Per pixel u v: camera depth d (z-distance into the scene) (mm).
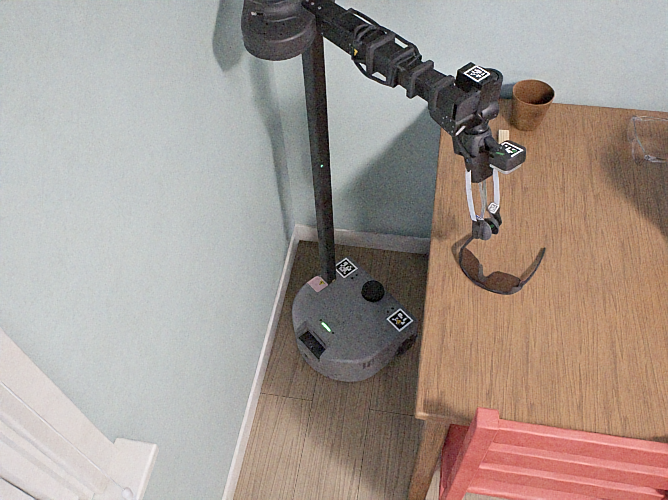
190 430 1308
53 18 679
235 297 1538
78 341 811
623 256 1262
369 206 2053
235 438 1699
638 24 1382
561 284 1226
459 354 1140
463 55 1525
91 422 840
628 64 1467
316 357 1841
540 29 1433
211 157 1244
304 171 1969
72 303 786
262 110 1589
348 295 1912
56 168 717
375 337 1818
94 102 783
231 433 1650
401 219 2079
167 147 1023
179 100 1051
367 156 1866
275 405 1867
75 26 723
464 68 947
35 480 782
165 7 955
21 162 653
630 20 1378
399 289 2109
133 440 949
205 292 1303
